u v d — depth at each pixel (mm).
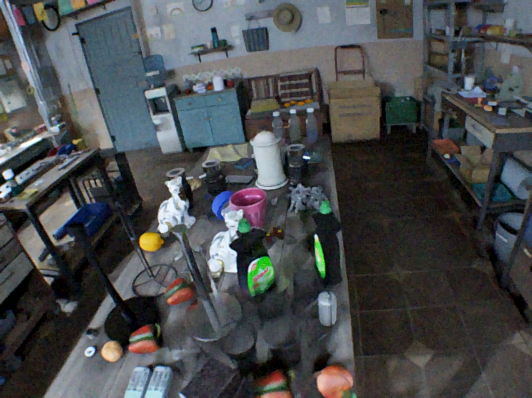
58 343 1679
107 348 745
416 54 3536
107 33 3876
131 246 2520
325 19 3492
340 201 2654
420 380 1234
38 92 2217
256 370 697
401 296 1686
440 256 1892
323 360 694
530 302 1269
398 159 3172
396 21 3355
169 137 4140
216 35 3698
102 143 4808
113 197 2571
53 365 1536
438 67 3017
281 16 3409
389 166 3067
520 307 1418
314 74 3754
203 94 3722
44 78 3925
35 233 2947
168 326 848
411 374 1270
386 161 3171
